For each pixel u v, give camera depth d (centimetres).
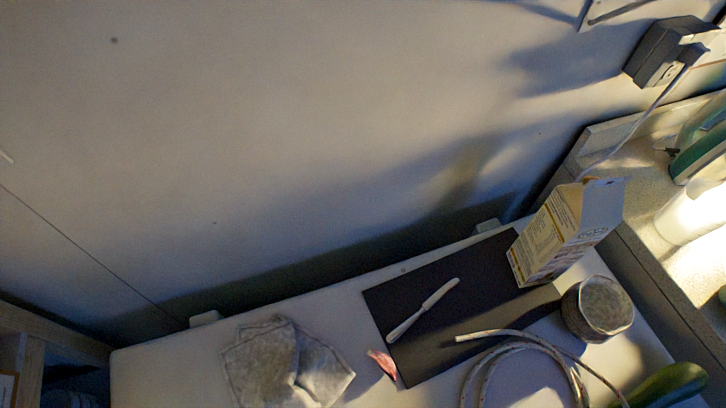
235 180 47.0
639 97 66.5
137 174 39.9
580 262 63.0
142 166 39.2
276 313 57.7
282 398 45.6
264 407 47.0
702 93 76.0
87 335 67.1
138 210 44.6
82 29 25.4
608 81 57.9
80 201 39.5
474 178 69.5
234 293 73.9
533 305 58.2
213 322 57.7
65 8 23.8
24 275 45.8
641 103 69.0
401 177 60.3
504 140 62.0
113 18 25.8
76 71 27.8
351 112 44.5
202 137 39.4
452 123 53.2
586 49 48.9
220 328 56.8
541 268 53.0
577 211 43.3
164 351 54.3
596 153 72.1
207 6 28.1
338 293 60.4
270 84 37.1
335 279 86.0
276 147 44.9
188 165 41.9
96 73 28.7
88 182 37.8
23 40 24.2
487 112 53.8
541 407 49.4
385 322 57.2
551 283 60.4
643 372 51.4
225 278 67.4
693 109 73.5
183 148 39.6
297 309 58.9
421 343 55.2
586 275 61.5
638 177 68.4
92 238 45.3
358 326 57.3
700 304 52.6
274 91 38.0
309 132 44.9
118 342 74.7
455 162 62.3
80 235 44.0
